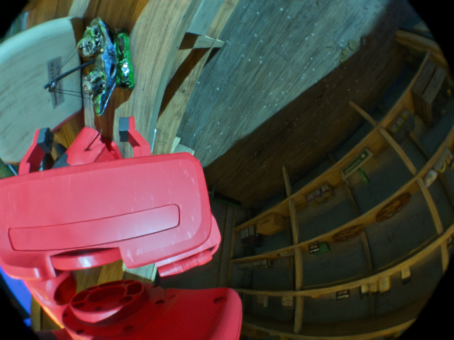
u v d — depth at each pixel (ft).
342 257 2.342
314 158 4.406
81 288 1.202
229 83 3.173
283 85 2.983
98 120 0.806
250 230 5.345
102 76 0.424
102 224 0.217
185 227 0.295
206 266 4.766
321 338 0.858
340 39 1.743
